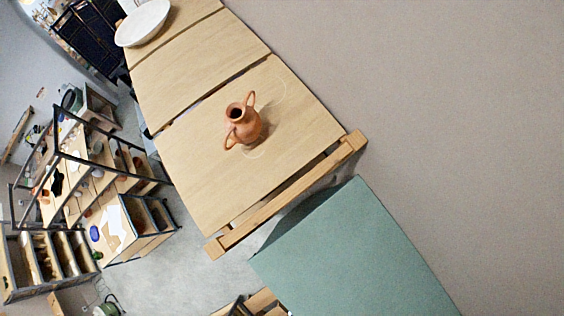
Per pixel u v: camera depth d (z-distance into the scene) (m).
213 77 0.601
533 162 0.141
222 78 0.600
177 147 0.538
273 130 0.557
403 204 0.544
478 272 0.339
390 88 0.329
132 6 3.556
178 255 2.175
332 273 0.612
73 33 1.470
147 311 1.884
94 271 1.837
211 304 2.019
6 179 0.992
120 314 1.787
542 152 0.124
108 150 1.453
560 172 0.102
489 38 0.132
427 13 0.181
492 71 0.151
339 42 0.362
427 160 0.350
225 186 0.513
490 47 0.137
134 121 2.654
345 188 0.692
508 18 0.098
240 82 0.597
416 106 0.300
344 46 0.358
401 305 0.571
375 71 0.334
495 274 0.275
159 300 1.964
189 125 0.556
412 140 0.359
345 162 0.761
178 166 0.523
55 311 0.848
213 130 0.553
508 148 0.175
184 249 2.203
